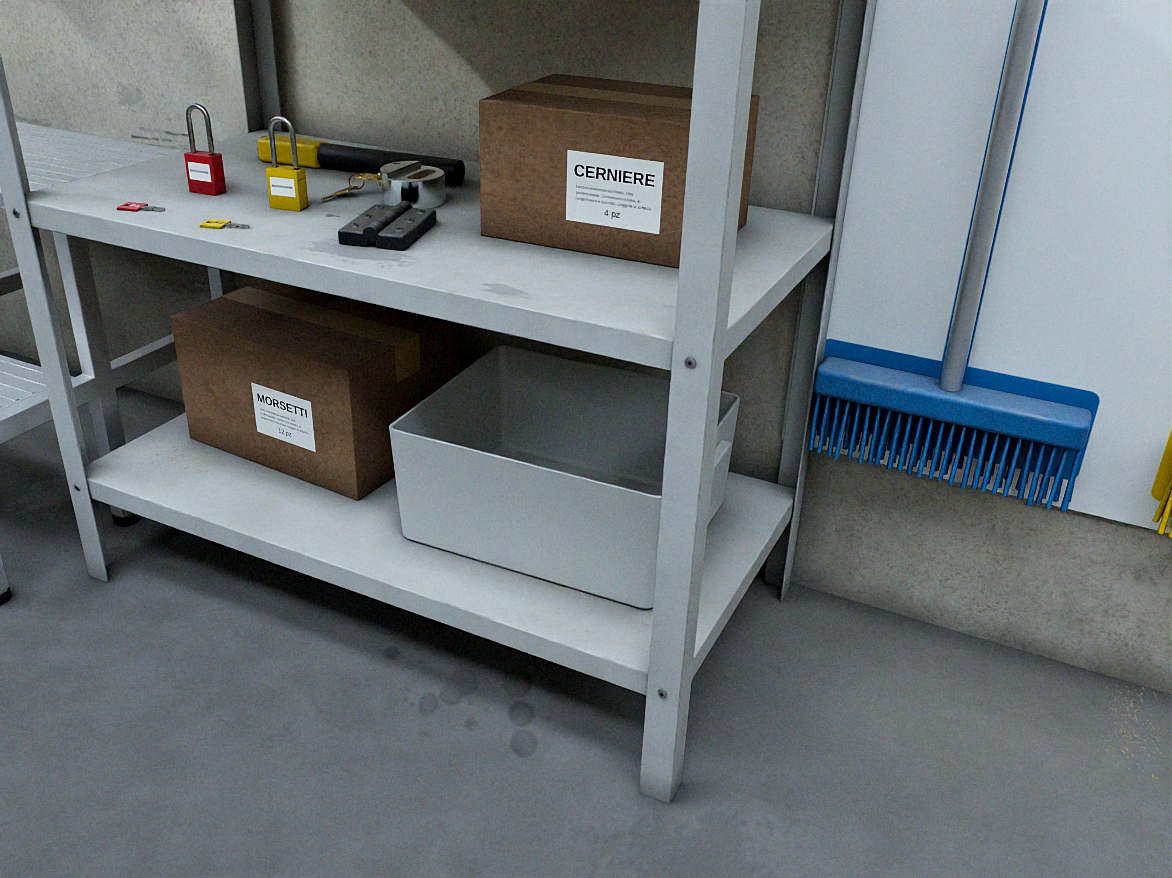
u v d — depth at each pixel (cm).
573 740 120.6
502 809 111.6
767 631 138.8
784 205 126.8
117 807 110.4
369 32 142.6
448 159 129.7
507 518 117.8
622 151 102.8
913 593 140.5
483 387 138.4
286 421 134.7
